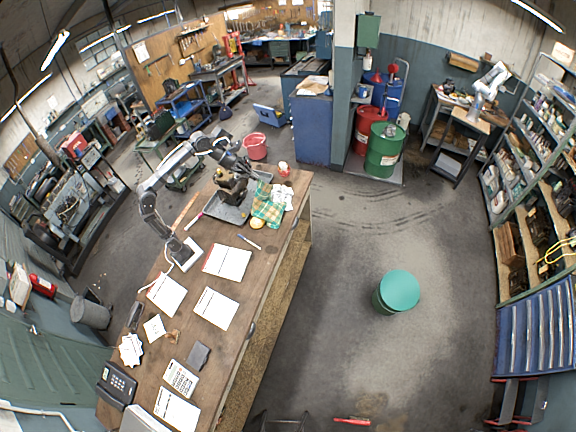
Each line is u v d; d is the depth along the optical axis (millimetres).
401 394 1254
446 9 1376
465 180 2428
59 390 407
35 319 693
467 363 1293
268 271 910
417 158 2667
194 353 699
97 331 1502
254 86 4309
